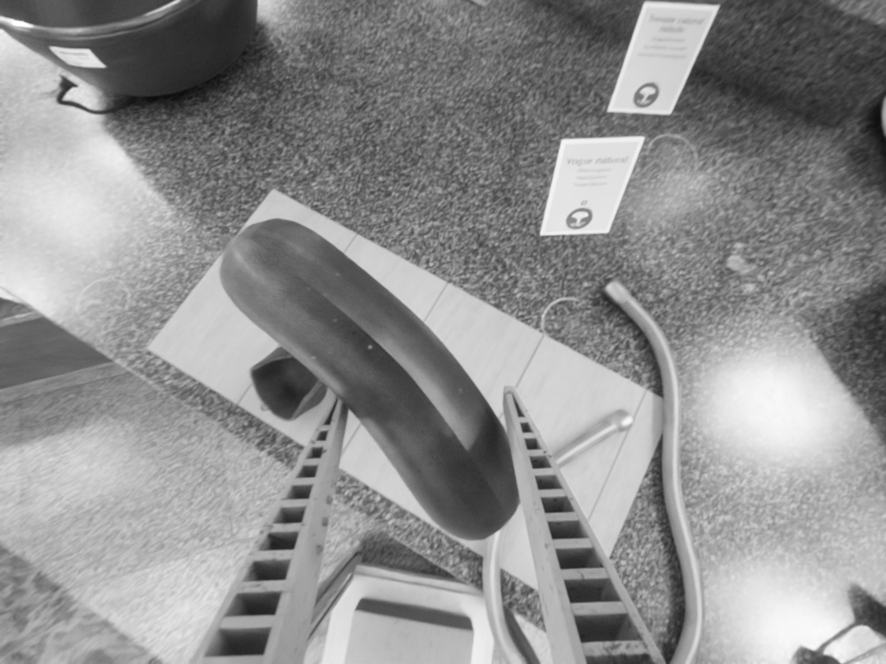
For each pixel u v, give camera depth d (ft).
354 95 2.066
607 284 1.749
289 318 0.470
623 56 2.153
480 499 0.522
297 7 2.210
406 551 4.235
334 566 4.190
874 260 1.868
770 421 1.675
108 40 1.559
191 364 1.699
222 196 1.908
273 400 1.601
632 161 1.336
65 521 4.265
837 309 1.805
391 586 3.710
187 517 4.290
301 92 2.066
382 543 4.251
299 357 0.512
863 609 1.504
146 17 1.538
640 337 1.760
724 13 1.896
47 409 4.554
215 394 1.673
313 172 1.948
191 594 4.108
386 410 0.506
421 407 0.503
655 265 1.847
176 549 4.211
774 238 1.890
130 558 4.184
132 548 4.208
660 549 1.547
